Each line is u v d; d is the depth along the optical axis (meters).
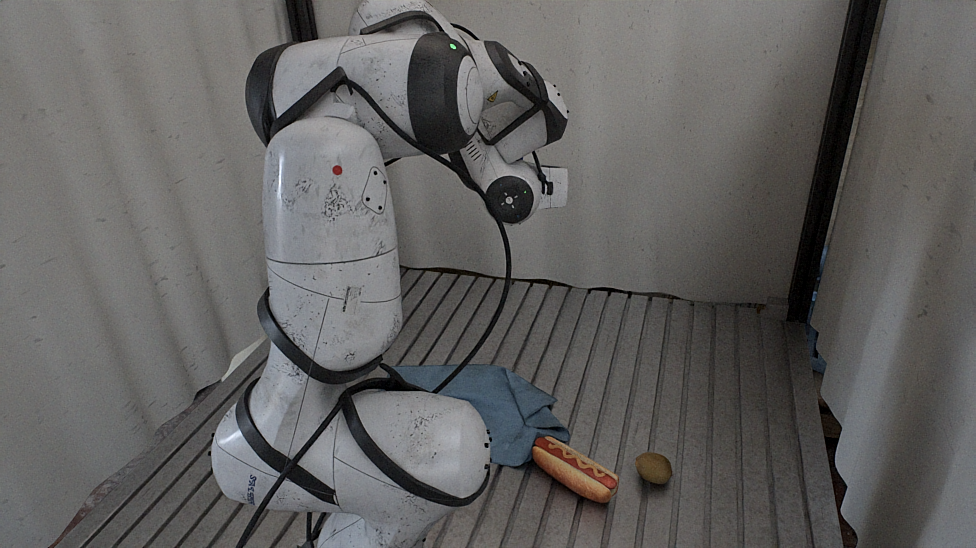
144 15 1.061
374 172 0.524
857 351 1.065
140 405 1.146
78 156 0.971
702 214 1.385
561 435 1.135
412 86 0.539
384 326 0.549
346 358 0.535
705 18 1.207
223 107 1.265
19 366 0.931
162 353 1.172
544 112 0.902
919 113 0.883
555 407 1.201
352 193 0.509
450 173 1.536
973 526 0.580
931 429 0.717
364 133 0.528
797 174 1.300
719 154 1.317
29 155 0.901
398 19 0.612
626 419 1.183
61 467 1.009
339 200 0.504
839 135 1.200
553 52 1.324
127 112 1.039
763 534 0.947
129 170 1.066
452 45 0.555
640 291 1.530
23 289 0.918
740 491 1.031
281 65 0.576
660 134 1.345
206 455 1.136
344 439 0.565
